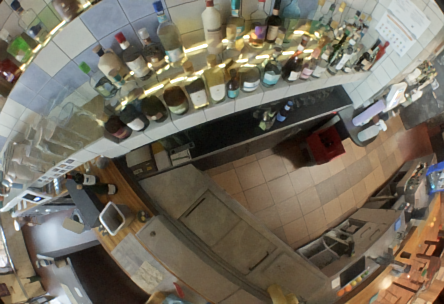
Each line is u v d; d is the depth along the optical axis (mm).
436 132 1253
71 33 275
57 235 1721
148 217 807
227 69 609
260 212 1722
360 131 1001
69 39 290
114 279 1209
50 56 286
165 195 982
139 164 957
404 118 1724
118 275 1316
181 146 1040
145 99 521
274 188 1780
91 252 1150
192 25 501
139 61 506
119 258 764
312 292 684
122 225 687
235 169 1870
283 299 586
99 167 870
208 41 548
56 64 338
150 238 800
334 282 697
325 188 1718
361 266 684
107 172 924
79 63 415
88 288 776
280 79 696
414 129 1737
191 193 976
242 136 1031
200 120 752
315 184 1745
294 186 1765
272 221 1682
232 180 1840
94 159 957
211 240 905
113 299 958
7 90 208
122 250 781
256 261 836
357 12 390
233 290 685
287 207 1709
